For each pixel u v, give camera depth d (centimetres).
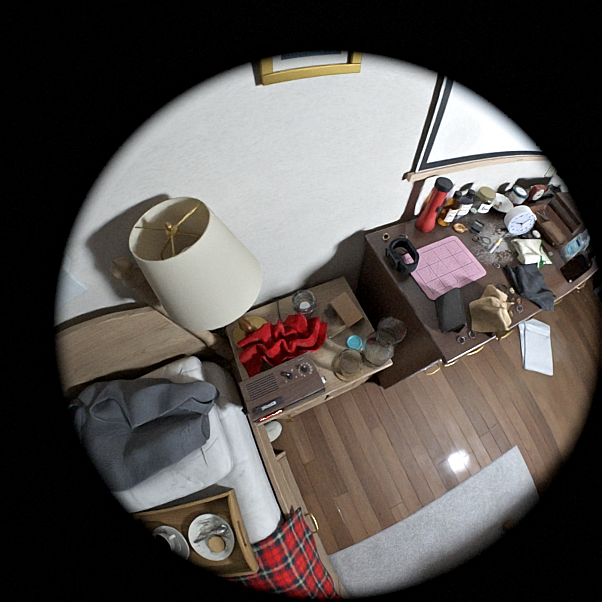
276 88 34.8
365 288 101.2
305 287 96.4
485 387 143.9
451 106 47.5
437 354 68.4
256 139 41.7
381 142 52.8
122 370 76.9
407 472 125.7
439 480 123.8
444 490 121.7
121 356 69.8
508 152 68.7
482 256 76.2
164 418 69.5
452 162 65.0
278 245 69.7
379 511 118.1
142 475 61.0
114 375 77.1
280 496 86.5
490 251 76.2
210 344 86.8
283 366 74.6
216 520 67.7
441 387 144.0
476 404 139.9
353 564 106.9
